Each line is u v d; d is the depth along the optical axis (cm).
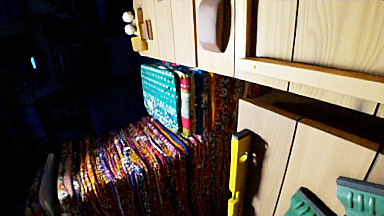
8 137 616.0
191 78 96.7
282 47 37.9
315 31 31.4
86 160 111.8
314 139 33.2
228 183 171.5
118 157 119.0
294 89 38.2
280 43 38.0
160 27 86.7
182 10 68.1
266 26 39.6
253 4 40.6
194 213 152.8
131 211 113.9
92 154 118.5
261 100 50.2
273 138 41.7
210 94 102.9
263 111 42.2
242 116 48.6
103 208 98.9
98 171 105.4
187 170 125.7
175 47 79.9
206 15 49.2
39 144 690.6
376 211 23.9
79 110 414.9
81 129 429.8
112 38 533.3
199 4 52.3
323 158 32.4
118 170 107.8
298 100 48.7
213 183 152.6
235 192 52.0
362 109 28.2
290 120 36.7
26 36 568.7
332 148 30.6
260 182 48.9
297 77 32.2
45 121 378.3
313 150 33.9
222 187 166.4
